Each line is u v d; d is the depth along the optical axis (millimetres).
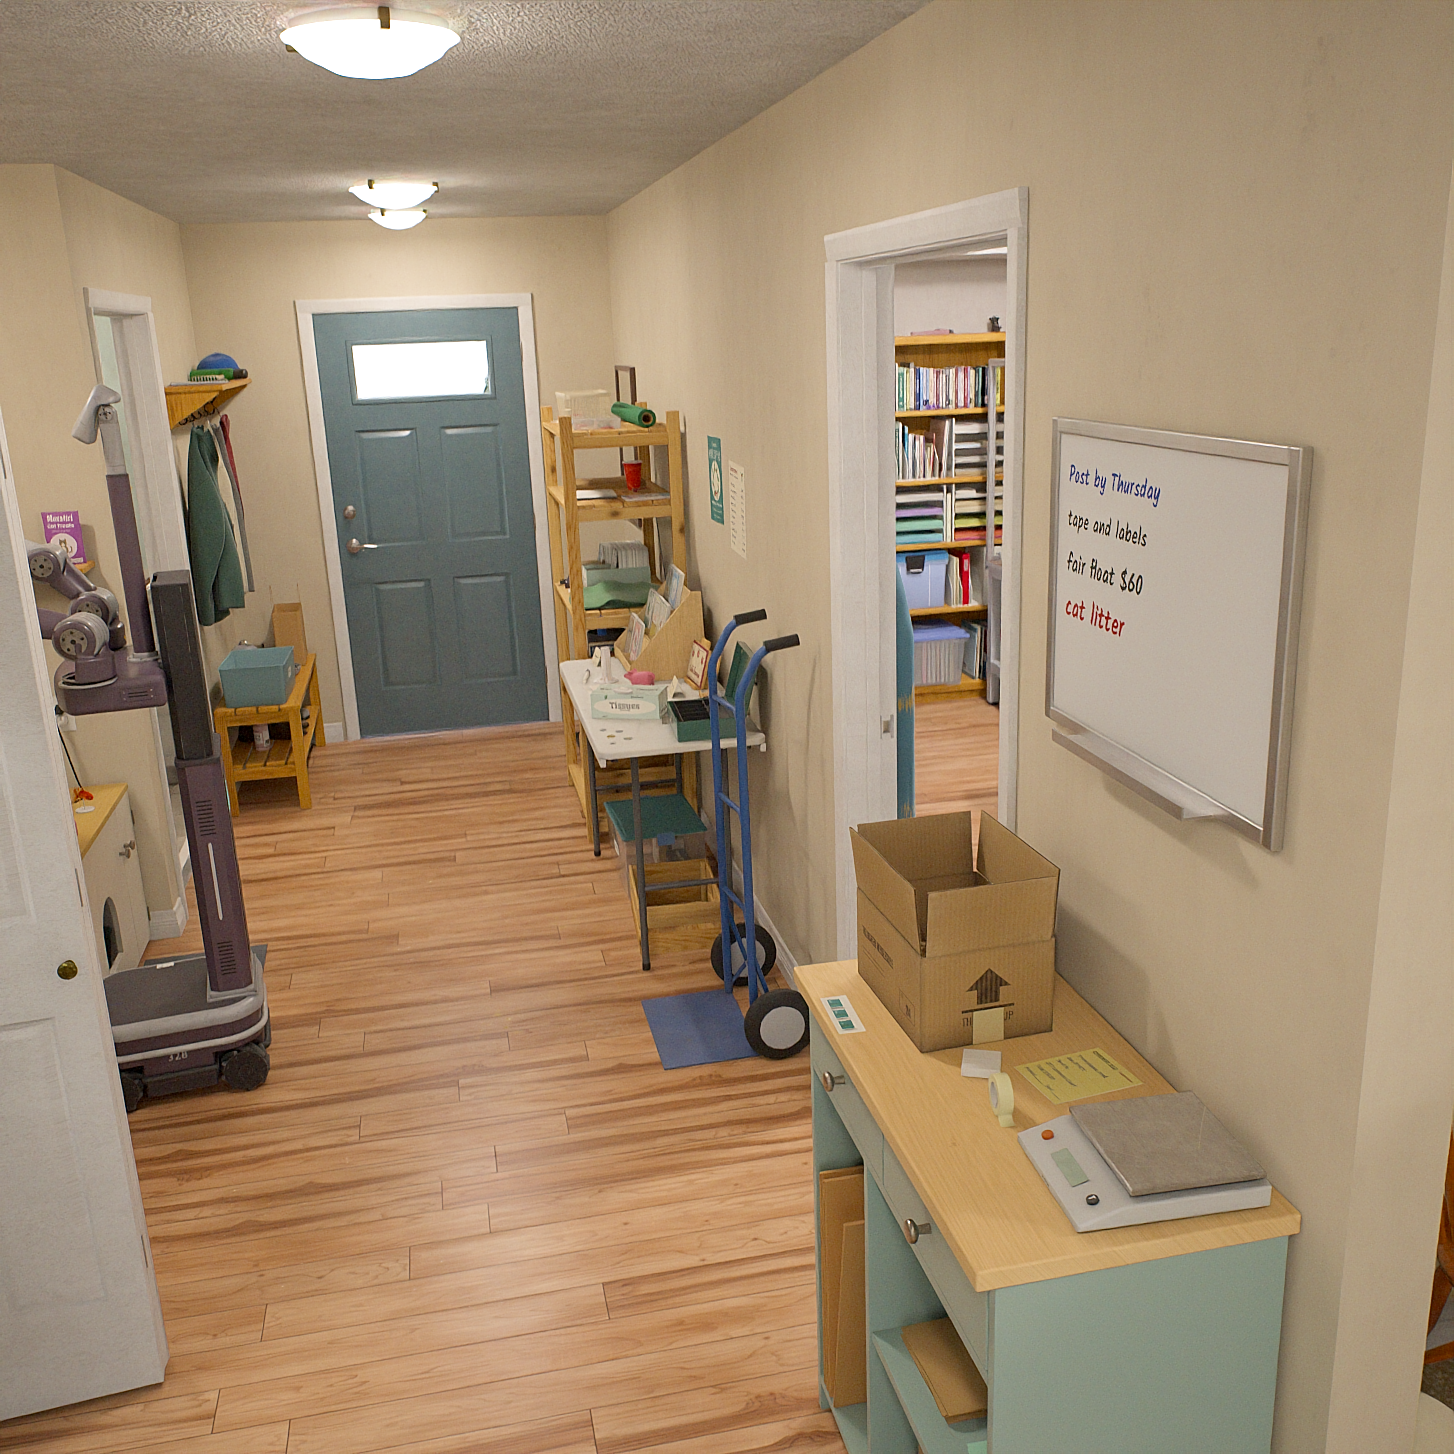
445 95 3154
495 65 2826
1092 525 1982
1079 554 2031
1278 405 1543
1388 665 1404
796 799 3931
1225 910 1751
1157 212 1752
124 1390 2640
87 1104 2480
